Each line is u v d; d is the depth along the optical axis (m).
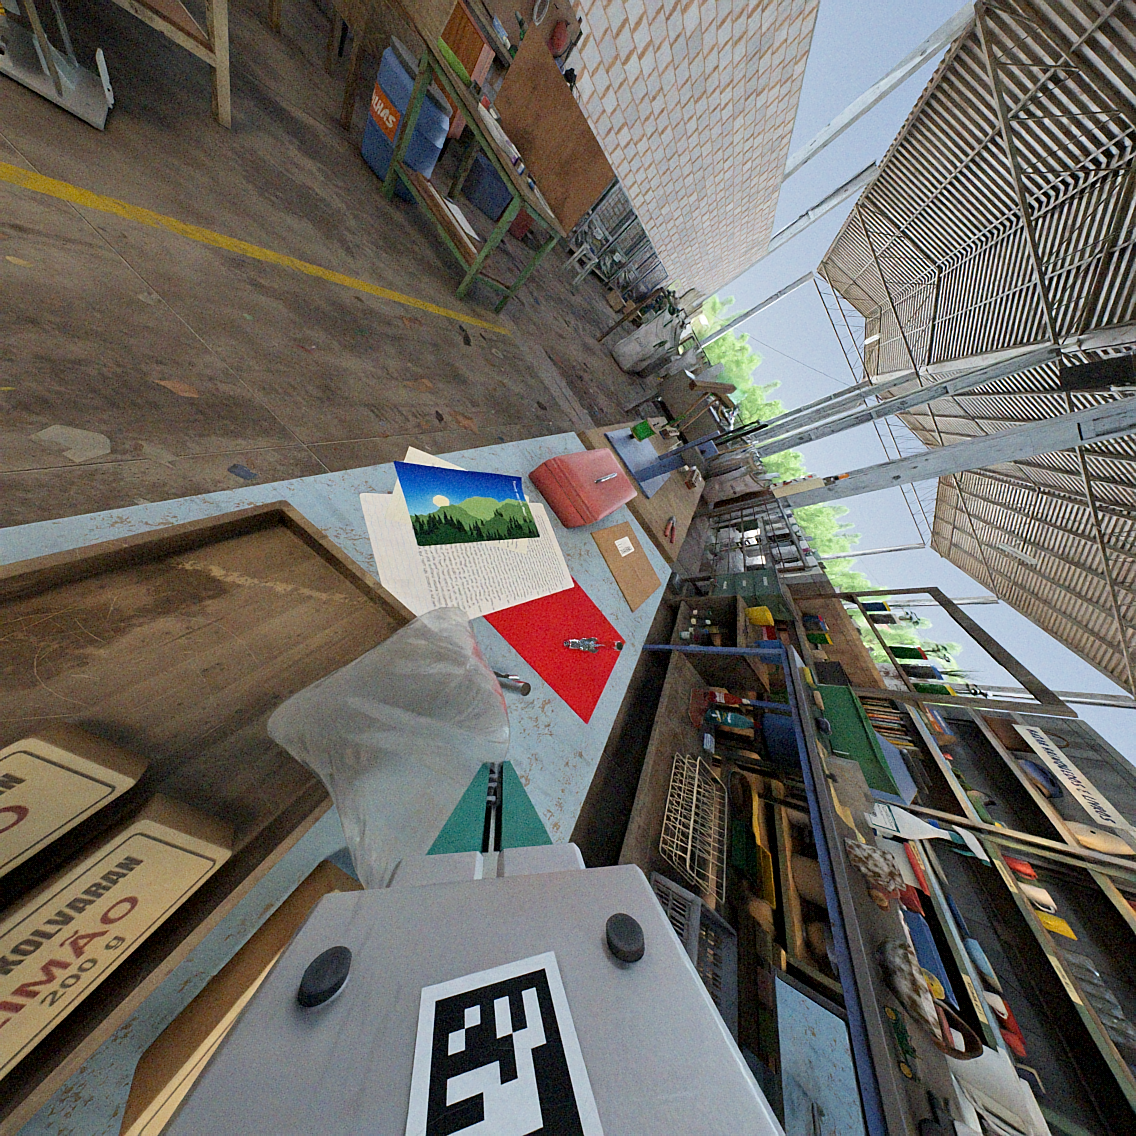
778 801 1.652
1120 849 1.620
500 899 0.052
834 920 0.668
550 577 0.460
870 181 8.674
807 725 1.045
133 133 0.973
